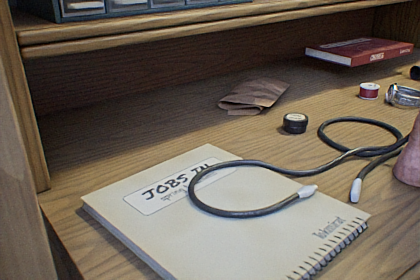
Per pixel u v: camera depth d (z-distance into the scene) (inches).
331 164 19.60
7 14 14.99
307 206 15.86
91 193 17.12
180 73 32.95
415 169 17.62
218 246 13.81
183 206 16.06
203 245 13.88
